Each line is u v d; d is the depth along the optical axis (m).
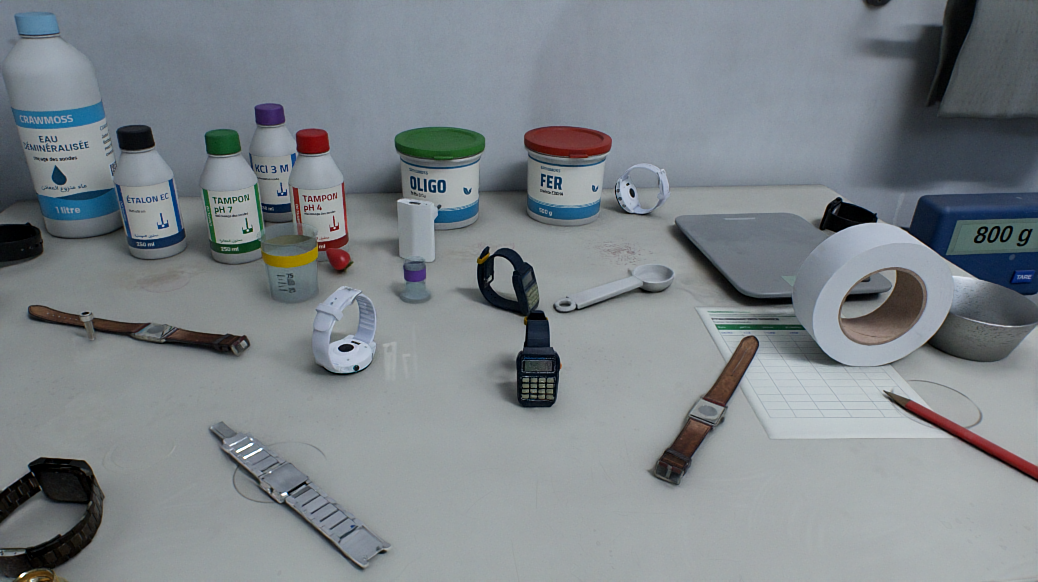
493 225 0.901
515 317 0.692
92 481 0.437
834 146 1.074
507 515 0.460
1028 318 0.654
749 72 1.001
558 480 0.490
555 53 0.947
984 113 0.967
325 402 0.560
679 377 0.608
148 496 0.464
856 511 0.474
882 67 1.028
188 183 0.950
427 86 0.941
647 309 0.715
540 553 0.433
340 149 0.961
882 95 1.048
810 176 1.091
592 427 0.544
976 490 0.496
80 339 0.630
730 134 1.039
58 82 0.747
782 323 0.699
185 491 0.469
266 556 0.424
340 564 0.420
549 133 0.922
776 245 0.827
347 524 0.440
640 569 0.425
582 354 0.636
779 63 1.001
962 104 0.965
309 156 0.746
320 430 0.529
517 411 0.558
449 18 0.907
